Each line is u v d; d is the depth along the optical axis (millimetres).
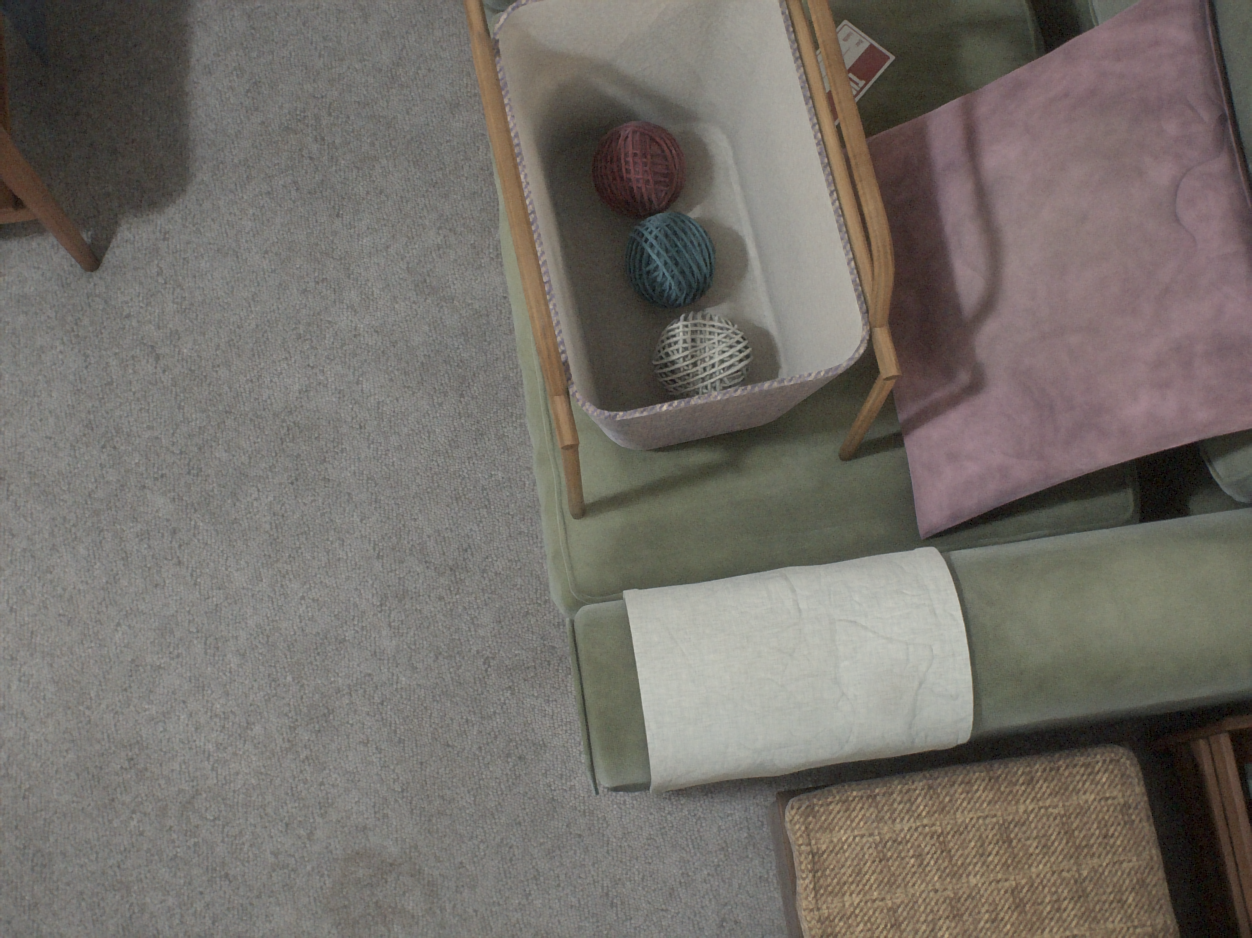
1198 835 1885
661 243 1569
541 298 1320
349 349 2130
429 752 2018
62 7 2234
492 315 2141
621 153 1591
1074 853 1658
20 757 2014
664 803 2006
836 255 1426
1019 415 1508
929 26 1750
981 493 1559
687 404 1375
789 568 1489
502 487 2091
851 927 1644
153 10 2234
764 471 1636
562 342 1386
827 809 1677
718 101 1642
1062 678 1438
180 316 2139
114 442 2102
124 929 1970
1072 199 1470
